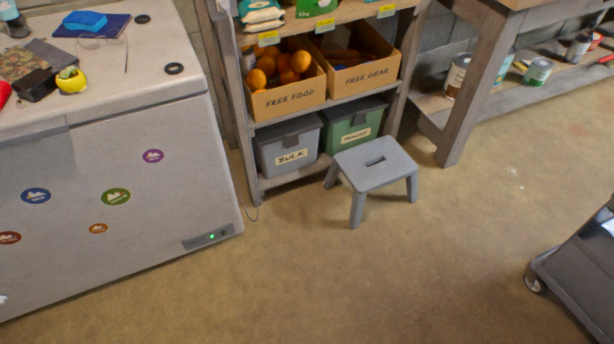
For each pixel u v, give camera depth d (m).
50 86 0.916
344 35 1.548
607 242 1.199
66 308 1.426
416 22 1.331
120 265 1.402
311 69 1.453
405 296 1.447
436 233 1.628
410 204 1.728
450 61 2.312
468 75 1.504
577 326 1.374
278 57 1.503
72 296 1.456
